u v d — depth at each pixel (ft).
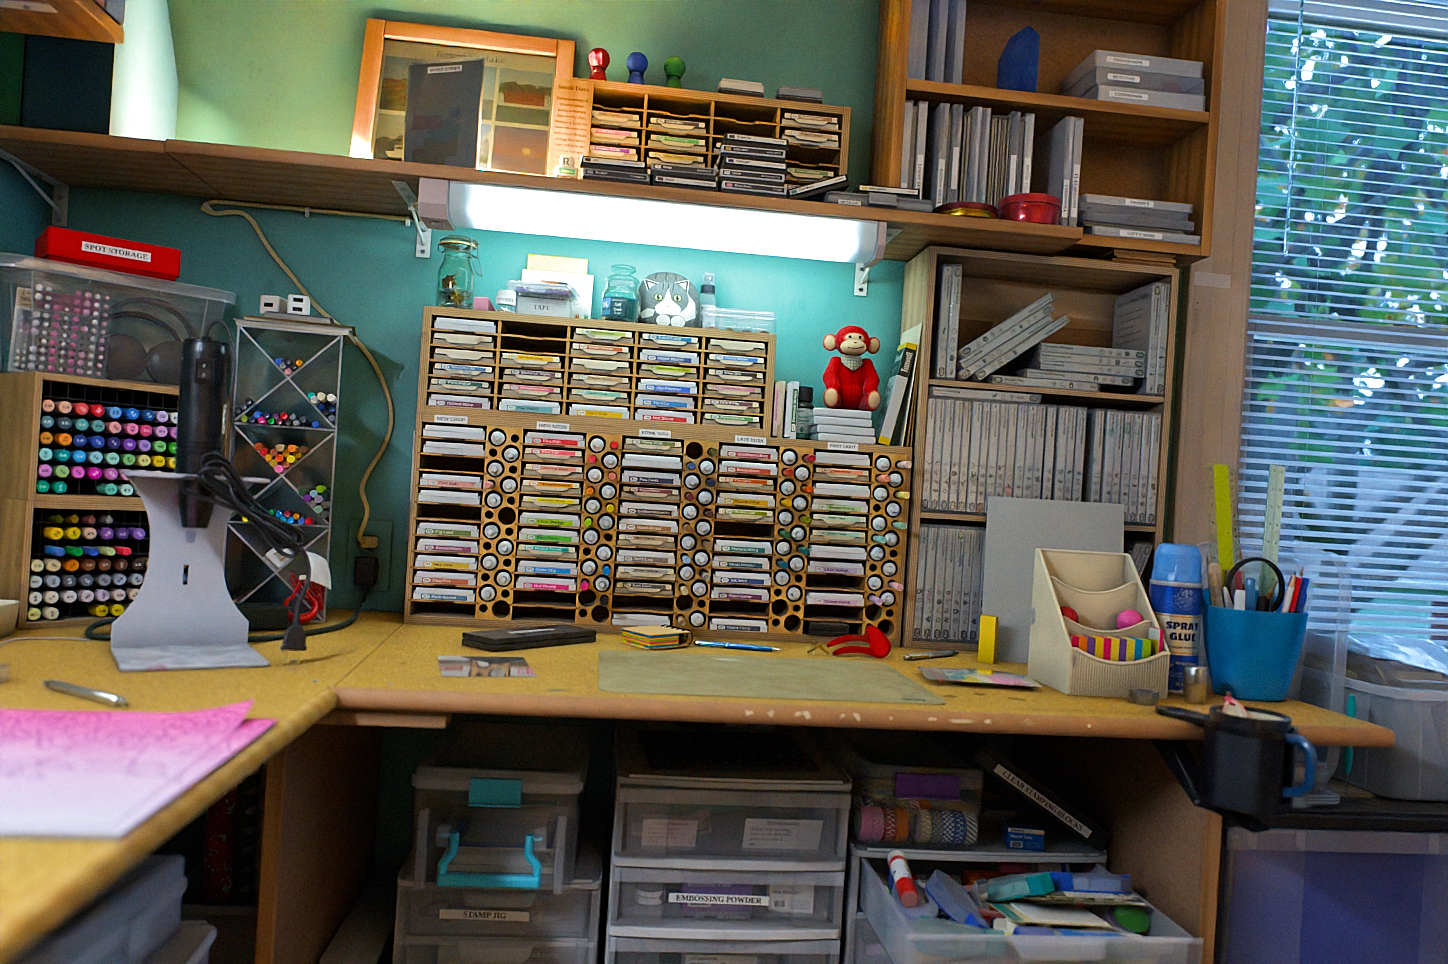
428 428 5.225
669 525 5.365
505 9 5.701
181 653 3.935
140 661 3.729
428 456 5.457
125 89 4.893
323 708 3.378
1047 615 4.597
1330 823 4.216
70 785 2.287
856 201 5.125
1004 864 4.868
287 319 5.007
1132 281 5.846
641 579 5.386
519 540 5.283
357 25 5.611
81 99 4.755
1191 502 6.123
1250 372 6.427
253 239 5.557
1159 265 5.657
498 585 5.284
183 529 4.109
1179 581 4.533
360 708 3.574
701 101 5.462
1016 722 3.834
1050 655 4.541
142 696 3.253
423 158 5.140
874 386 5.504
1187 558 4.535
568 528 5.642
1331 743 3.987
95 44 4.760
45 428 4.422
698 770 4.616
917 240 5.463
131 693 3.285
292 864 4.055
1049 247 5.436
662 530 5.361
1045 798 4.707
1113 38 6.083
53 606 4.496
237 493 3.912
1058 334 6.058
